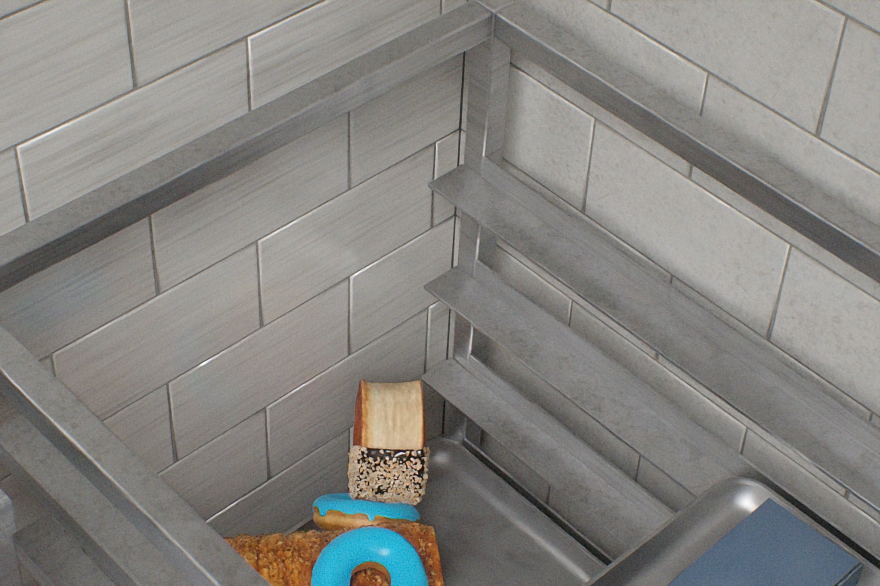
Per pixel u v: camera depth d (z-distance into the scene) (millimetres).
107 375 1409
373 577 1466
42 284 1299
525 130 1495
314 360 1607
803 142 1253
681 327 1339
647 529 1497
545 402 1672
